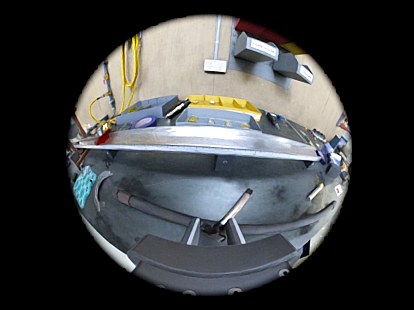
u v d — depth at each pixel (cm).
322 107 34.3
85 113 34.2
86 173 12.1
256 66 33.2
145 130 19.4
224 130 19.8
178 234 11.1
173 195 16.2
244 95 51.2
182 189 17.2
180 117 27.8
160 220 12.4
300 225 8.6
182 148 16.2
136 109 44.8
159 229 11.1
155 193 15.9
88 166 14.4
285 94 42.8
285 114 55.3
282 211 13.5
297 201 14.3
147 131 19.6
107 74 20.1
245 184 18.6
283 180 19.0
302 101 41.1
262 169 21.3
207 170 20.5
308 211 11.4
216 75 42.5
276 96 46.5
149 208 11.7
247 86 46.0
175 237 10.6
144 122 33.1
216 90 50.4
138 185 16.2
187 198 16.1
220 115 34.2
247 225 11.3
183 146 15.9
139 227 10.1
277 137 19.9
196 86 48.4
